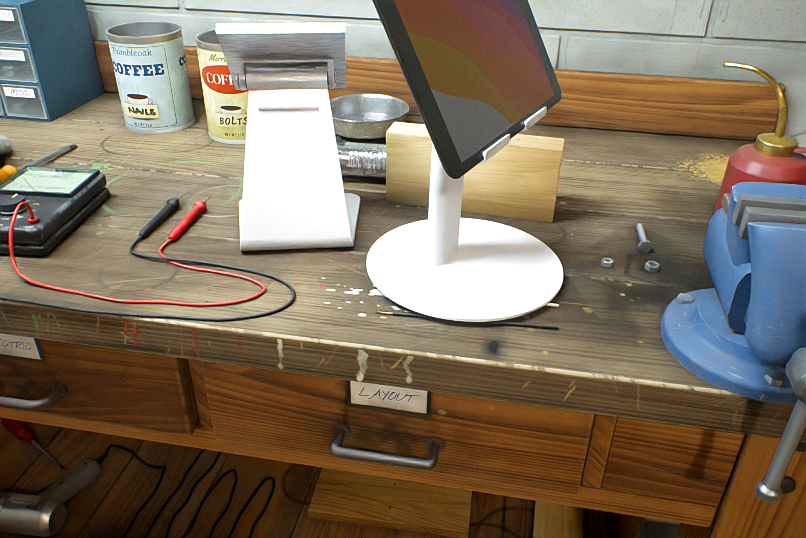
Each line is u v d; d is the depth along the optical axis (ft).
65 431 4.845
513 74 2.036
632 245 2.468
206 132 3.382
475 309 2.055
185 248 2.404
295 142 2.307
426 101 1.654
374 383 2.012
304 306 2.111
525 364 1.888
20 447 4.711
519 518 4.269
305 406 2.260
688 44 3.284
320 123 2.306
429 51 1.703
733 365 1.814
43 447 4.714
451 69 1.769
